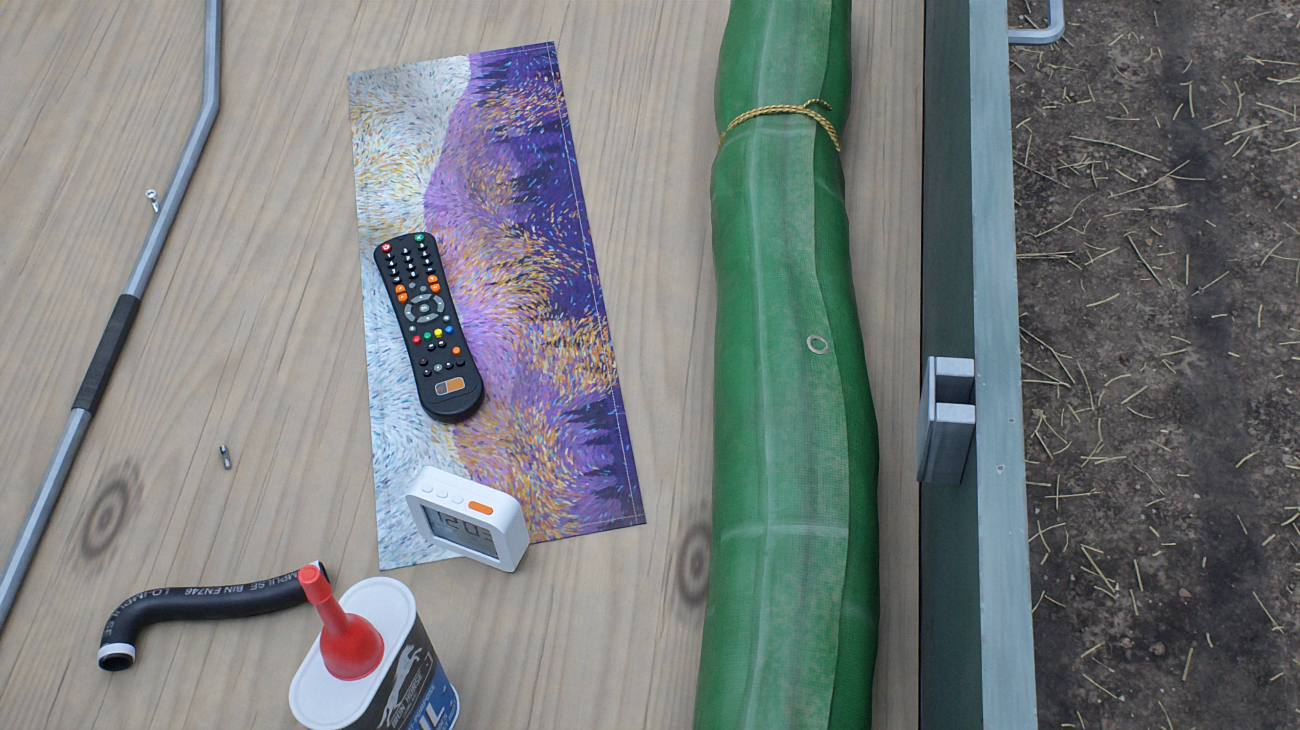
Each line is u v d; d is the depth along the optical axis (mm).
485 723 1002
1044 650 1578
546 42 1411
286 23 1451
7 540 1113
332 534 1099
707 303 1210
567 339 1194
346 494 1119
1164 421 1739
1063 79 2092
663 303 1212
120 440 1162
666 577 1060
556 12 1438
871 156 1298
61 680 1042
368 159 1330
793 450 989
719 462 1027
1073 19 2163
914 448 1114
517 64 1394
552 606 1052
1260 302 1836
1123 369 1786
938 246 1080
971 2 965
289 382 1186
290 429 1159
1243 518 1658
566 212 1277
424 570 1076
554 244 1256
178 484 1134
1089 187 1966
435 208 1289
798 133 1174
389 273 1220
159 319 1234
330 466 1135
